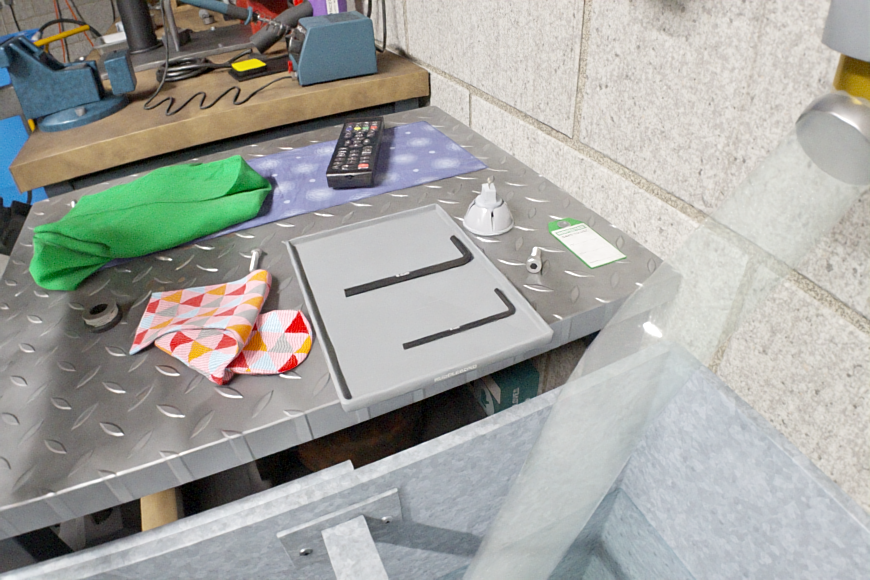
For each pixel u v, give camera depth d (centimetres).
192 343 36.5
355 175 56.4
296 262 46.2
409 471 35.9
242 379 35.7
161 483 31.4
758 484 36.2
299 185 59.4
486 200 48.1
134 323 41.2
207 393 34.7
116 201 55.8
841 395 31.1
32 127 191.2
